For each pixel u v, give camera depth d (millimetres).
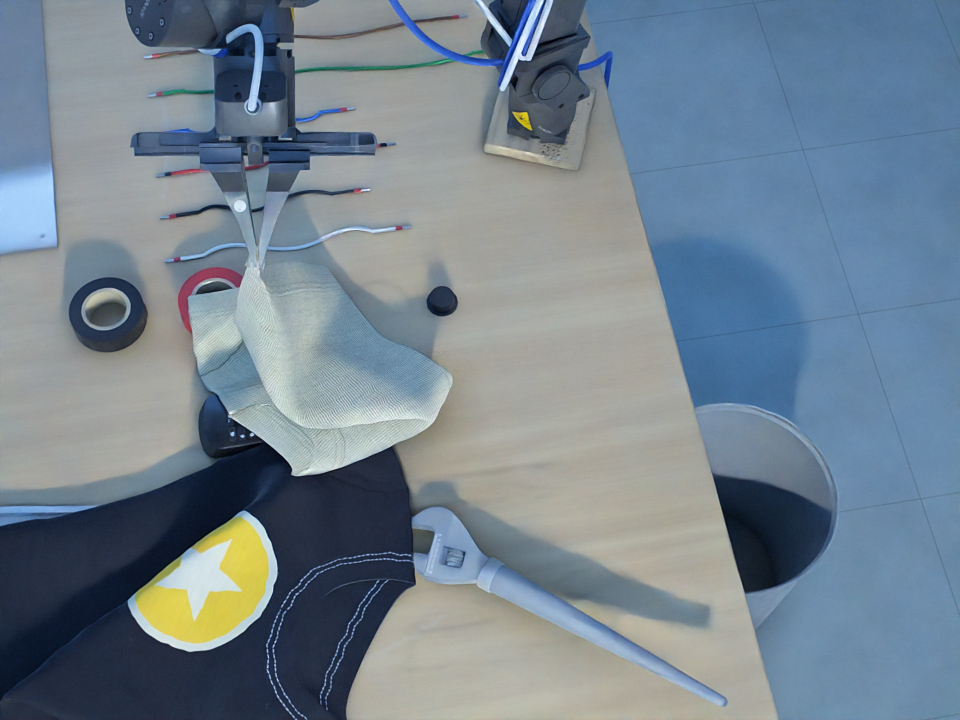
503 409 1320
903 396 2300
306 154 1129
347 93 1471
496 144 1430
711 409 1981
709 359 2323
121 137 1443
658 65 2578
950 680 2101
